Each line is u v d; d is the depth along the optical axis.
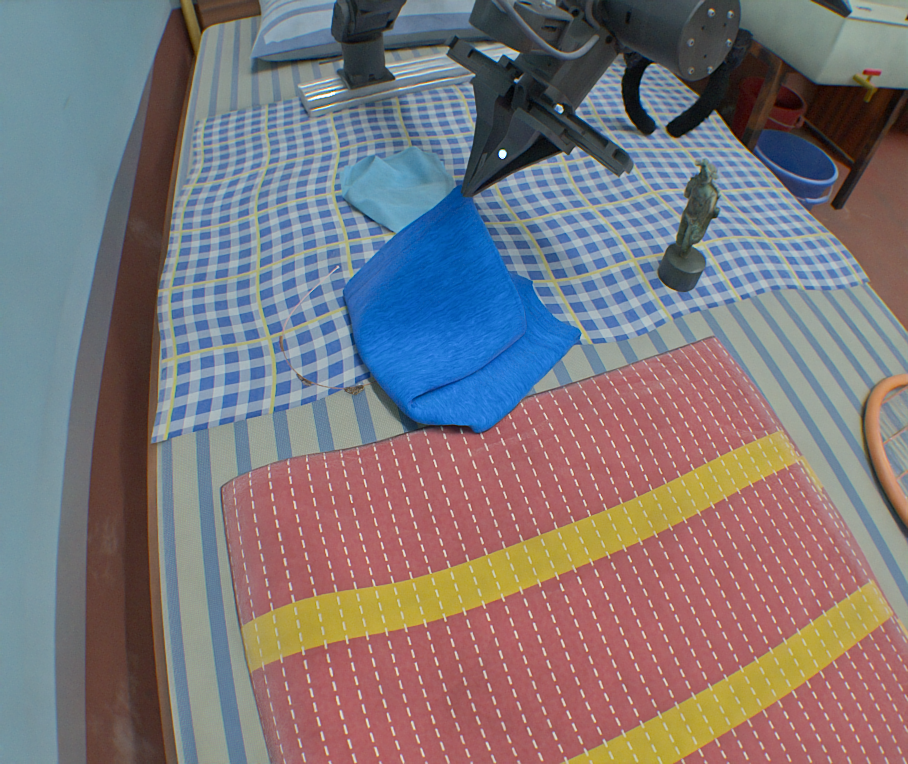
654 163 0.661
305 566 0.344
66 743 0.271
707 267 0.550
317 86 0.714
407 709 0.306
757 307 0.520
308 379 0.464
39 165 0.406
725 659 0.328
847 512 0.393
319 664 0.306
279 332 0.494
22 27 0.379
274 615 0.327
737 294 0.529
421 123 0.703
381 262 0.459
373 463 0.414
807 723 0.299
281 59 0.804
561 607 0.353
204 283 0.530
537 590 0.360
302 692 0.297
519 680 0.326
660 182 0.636
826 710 0.302
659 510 0.393
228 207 0.602
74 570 0.351
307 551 0.350
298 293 0.521
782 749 0.291
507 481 0.406
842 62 0.869
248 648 0.324
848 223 1.430
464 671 0.329
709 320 0.508
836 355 0.487
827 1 0.474
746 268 0.552
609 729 0.306
